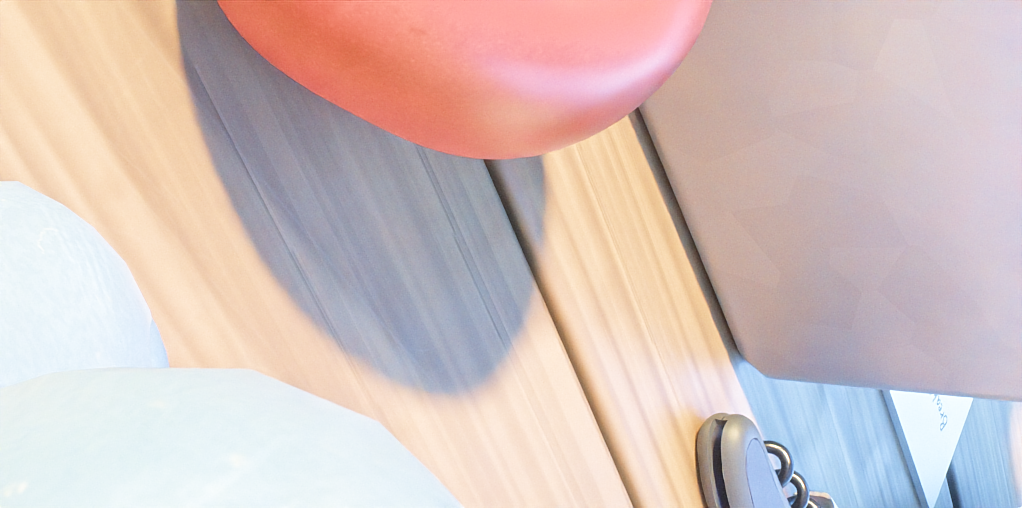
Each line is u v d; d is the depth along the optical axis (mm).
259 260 203
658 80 180
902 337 284
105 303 76
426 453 234
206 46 193
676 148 276
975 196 251
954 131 243
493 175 249
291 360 209
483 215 243
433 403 235
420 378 232
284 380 208
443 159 234
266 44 175
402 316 228
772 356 305
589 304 269
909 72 239
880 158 255
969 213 254
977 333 274
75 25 176
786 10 242
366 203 220
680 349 296
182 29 190
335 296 216
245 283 201
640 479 288
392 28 162
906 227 263
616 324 277
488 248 244
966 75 234
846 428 365
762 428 327
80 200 178
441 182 234
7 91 168
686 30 177
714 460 302
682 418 298
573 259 264
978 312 270
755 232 282
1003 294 264
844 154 258
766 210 277
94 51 178
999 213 251
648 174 283
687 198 285
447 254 236
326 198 213
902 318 280
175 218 191
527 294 254
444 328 236
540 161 255
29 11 170
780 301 293
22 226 75
